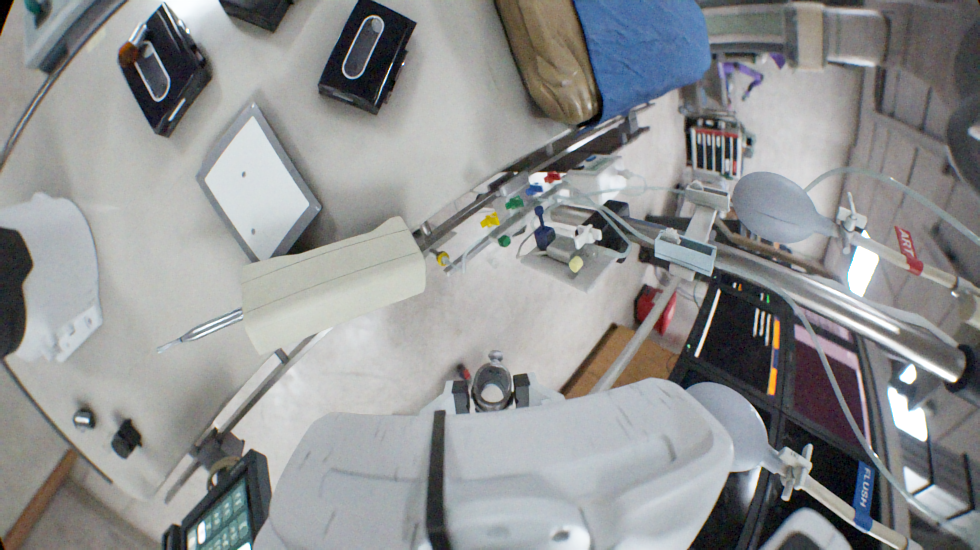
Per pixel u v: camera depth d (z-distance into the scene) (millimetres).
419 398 1351
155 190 94
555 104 343
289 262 201
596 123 427
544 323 1814
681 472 52
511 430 100
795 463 57
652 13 413
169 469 118
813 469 179
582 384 2135
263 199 185
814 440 214
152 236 101
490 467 82
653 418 89
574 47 311
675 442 73
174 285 133
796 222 87
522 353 1758
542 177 1467
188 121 106
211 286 173
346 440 92
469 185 361
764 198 106
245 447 745
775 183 97
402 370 1247
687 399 87
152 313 111
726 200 184
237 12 94
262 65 149
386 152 280
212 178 137
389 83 230
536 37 277
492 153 367
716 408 109
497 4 276
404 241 268
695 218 205
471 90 318
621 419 94
